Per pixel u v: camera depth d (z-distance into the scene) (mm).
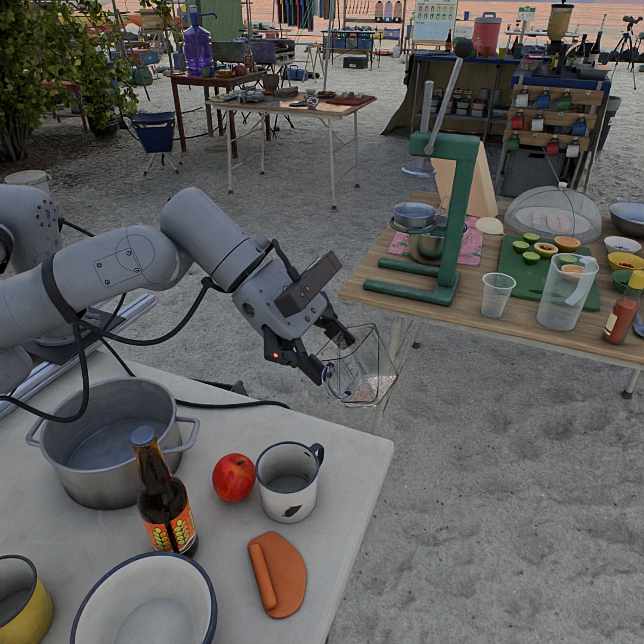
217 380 2050
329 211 3659
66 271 540
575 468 1671
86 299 547
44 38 4096
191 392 915
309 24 13798
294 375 2080
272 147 5203
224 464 696
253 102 3528
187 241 606
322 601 598
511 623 1253
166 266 563
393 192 4021
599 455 1719
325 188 4096
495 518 1510
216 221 606
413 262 1408
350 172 4472
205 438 820
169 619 562
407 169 1121
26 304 572
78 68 4306
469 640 1219
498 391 1999
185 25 13818
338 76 9925
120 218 3536
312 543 663
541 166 3725
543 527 1484
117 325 1042
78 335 568
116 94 4978
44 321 586
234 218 3538
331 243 3186
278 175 4389
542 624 1250
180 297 2611
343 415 1883
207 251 604
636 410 1907
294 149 5138
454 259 1197
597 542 1441
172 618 563
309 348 2239
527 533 1467
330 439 819
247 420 855
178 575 581
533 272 1336
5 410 856
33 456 784
